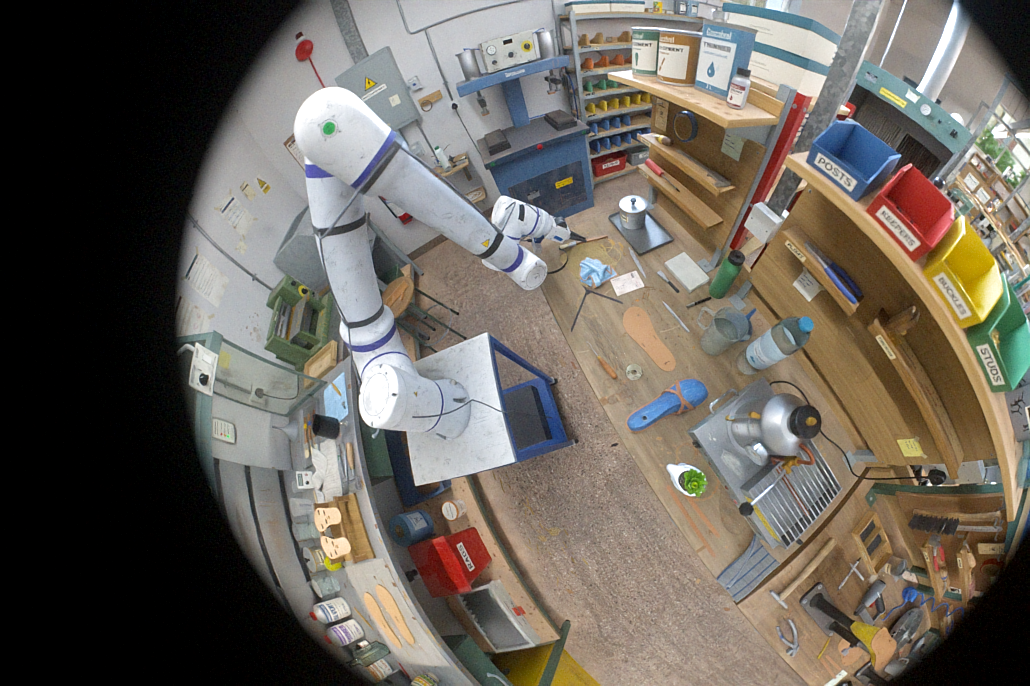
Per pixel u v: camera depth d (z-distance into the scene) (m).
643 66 0.459
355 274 0.331
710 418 0.579
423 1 0.493
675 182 0.787
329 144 0.134
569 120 1.483
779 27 0.304
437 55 0.879
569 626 0.759
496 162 1.372
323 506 0.342
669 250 0.934
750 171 0.518
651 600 0.897
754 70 0.447
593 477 1.273
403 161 0.246
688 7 1.228
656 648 0.704
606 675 0.572
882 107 0.972
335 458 0.471
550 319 1.745
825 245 0.437
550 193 1.902
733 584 0.419
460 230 0.412
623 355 0.744
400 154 0.234
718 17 0.267
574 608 0.858
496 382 0.688
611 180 2.524
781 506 0.408
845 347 0.488
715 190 0.565
